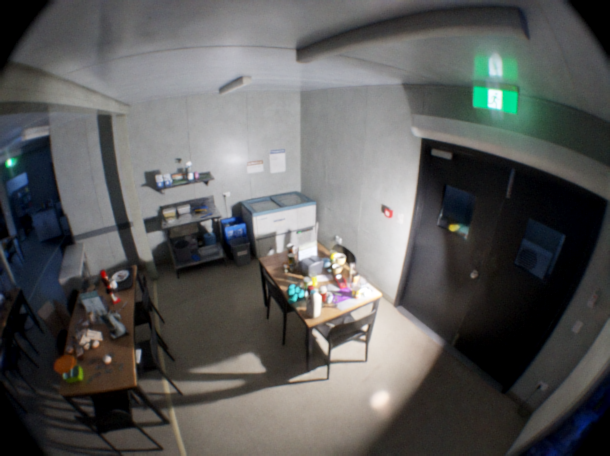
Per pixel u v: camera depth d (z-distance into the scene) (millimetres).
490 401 1784
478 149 1752
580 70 398
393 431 1732
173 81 1793
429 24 558
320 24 792
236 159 4124
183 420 1755
